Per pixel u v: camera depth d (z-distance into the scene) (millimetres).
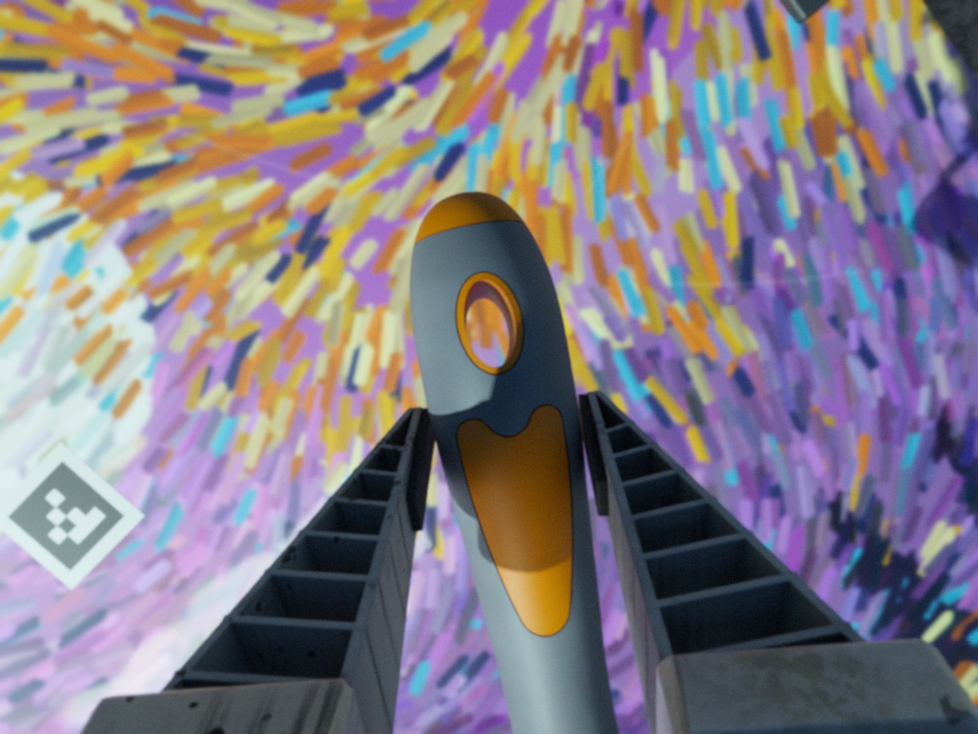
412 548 129
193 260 453
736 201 460
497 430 130
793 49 449
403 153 449
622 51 445
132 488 471
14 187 444
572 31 443
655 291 466
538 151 452
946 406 482
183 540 476
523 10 440
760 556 98
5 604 478
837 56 450
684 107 451
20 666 484
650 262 463
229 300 457
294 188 449
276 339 461
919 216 465
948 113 457
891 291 471
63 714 489
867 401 480
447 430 136
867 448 484
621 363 471
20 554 474
